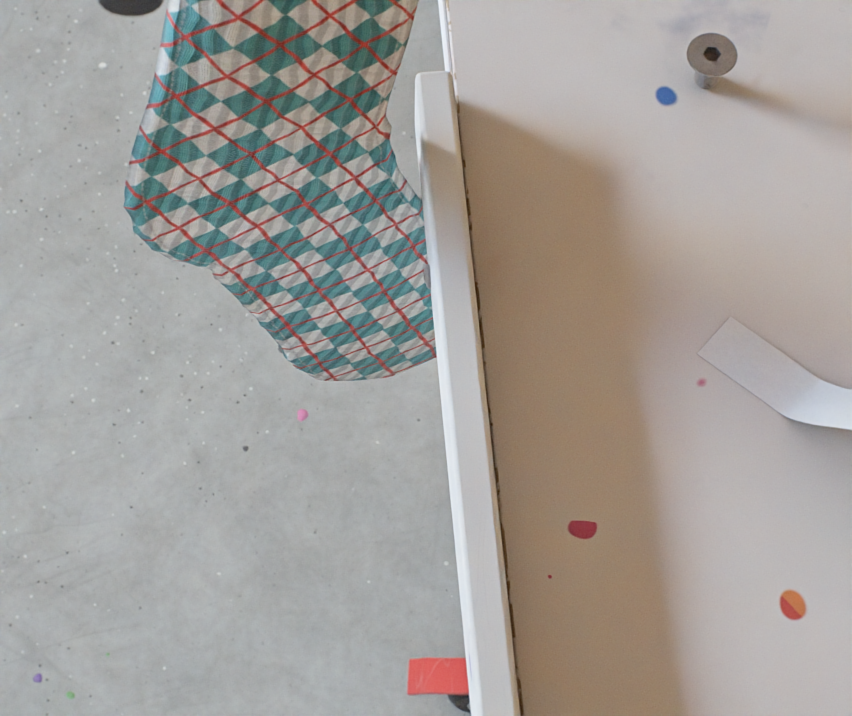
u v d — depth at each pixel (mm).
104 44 1612
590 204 680
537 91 696
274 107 637
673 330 662
